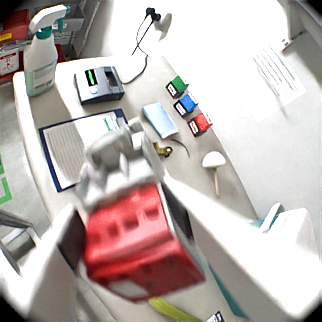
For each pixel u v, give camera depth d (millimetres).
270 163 557
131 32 818
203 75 635
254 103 532
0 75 940
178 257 63
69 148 400
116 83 494
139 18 741
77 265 56
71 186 375
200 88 666
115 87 481
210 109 668
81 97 441
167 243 65
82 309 859
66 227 62
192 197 62
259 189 617
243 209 623
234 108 594
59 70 457
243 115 578
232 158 668
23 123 359
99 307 923
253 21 414
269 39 407
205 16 519
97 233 79
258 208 641
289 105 447
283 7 320
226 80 576
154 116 542
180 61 683
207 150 634
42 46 277
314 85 364
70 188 375
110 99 494
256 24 412
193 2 520
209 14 505
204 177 581
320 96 362
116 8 828
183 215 59
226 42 515
